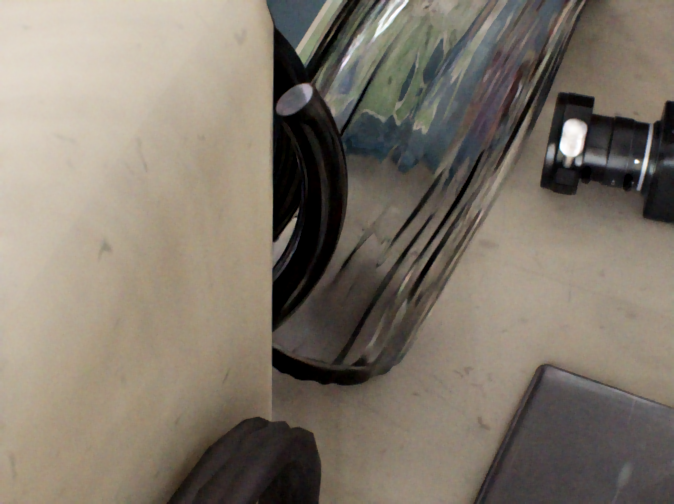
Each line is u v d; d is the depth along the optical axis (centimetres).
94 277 22.0
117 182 22.7
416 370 52.3
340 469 49.0
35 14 24.4
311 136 38.3
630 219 58.5
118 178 22.7
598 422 50.5
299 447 30.2
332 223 40.0
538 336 53.7
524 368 52.5
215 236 26.7
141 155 23.3
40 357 20.7
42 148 22.2
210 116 25.2
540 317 54.4
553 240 57.5
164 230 23.9
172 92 24.3
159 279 24.2
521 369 52.5
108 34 24.3
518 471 48.8
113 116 23.1
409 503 48.1
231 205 27.2
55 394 21.1
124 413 24.2
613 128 57.7
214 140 25.4
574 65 65.8
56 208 21.6
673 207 57.3
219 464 27.9
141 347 24.2
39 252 21.1
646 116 63.4
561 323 54.2
